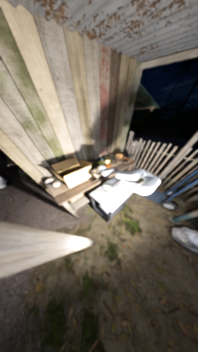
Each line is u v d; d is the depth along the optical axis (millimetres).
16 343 630
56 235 206
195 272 862
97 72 787
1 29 437
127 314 700
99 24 532
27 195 1825
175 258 949
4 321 699
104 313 708
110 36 602
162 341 612
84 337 636
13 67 520
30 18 464
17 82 561
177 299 745
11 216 1451
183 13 455
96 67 761
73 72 692
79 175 930
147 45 688
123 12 454
